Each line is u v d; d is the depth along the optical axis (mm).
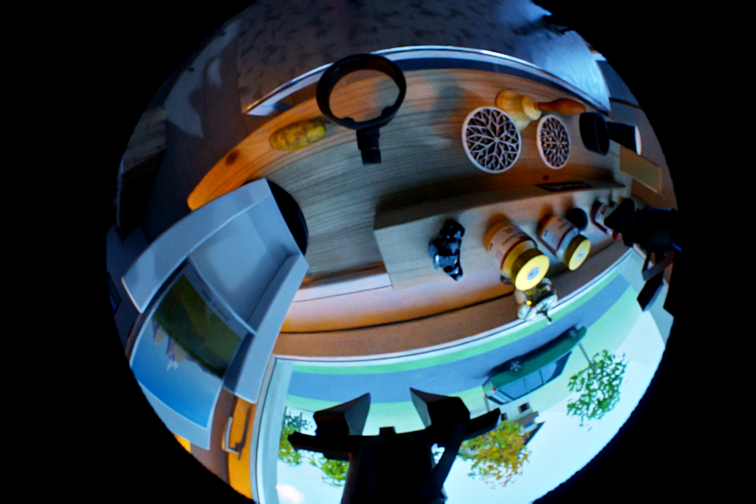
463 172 271
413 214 260
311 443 70
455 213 240
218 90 407
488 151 219
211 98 420
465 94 192
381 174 271
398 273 295
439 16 75
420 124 226
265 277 229
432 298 405
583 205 225
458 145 245
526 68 127
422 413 109
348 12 66
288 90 162
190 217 89
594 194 207
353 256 357
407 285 312
